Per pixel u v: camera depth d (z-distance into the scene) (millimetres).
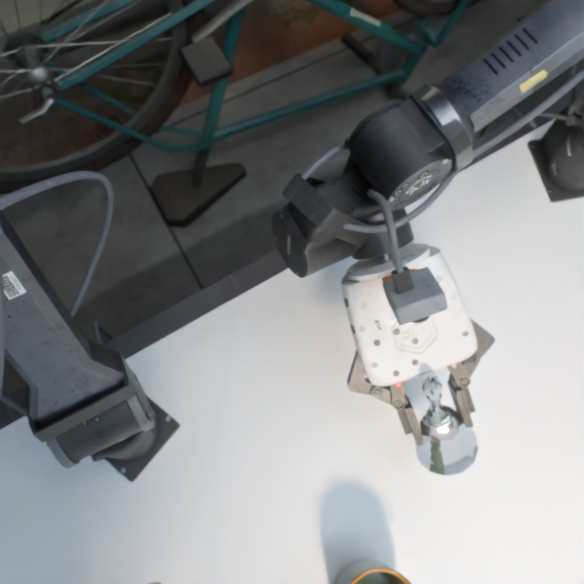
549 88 1797
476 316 685
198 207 1562
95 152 1248
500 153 768
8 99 1394
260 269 702
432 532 600
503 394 653
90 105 1546
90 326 1483
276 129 1714
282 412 639
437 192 427
